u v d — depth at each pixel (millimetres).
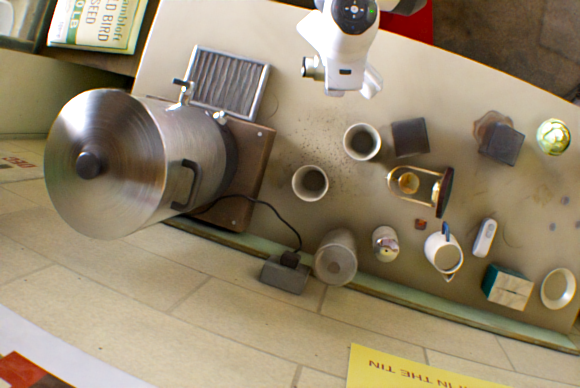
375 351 709
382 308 934
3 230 694
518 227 1031
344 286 999
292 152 1104
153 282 724
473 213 1047
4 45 1306
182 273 802
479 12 1792
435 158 1048
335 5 611
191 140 768
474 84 1010
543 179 1006
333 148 1086
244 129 1030
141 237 915
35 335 453
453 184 1048
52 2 1464
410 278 1091
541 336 966
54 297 559
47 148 683
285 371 580
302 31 823
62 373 410
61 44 1435
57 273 629
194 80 1119
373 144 1056
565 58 1740
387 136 1062
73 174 665
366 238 1098
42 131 1588
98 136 650
